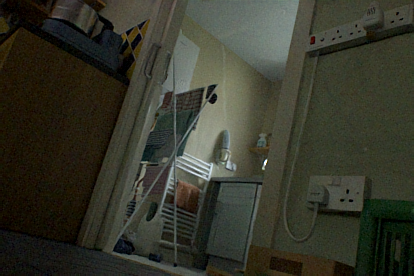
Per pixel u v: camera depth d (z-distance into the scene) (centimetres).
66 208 183.8
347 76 108.8
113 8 286.4
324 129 107.4
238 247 339.5
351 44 110.6
